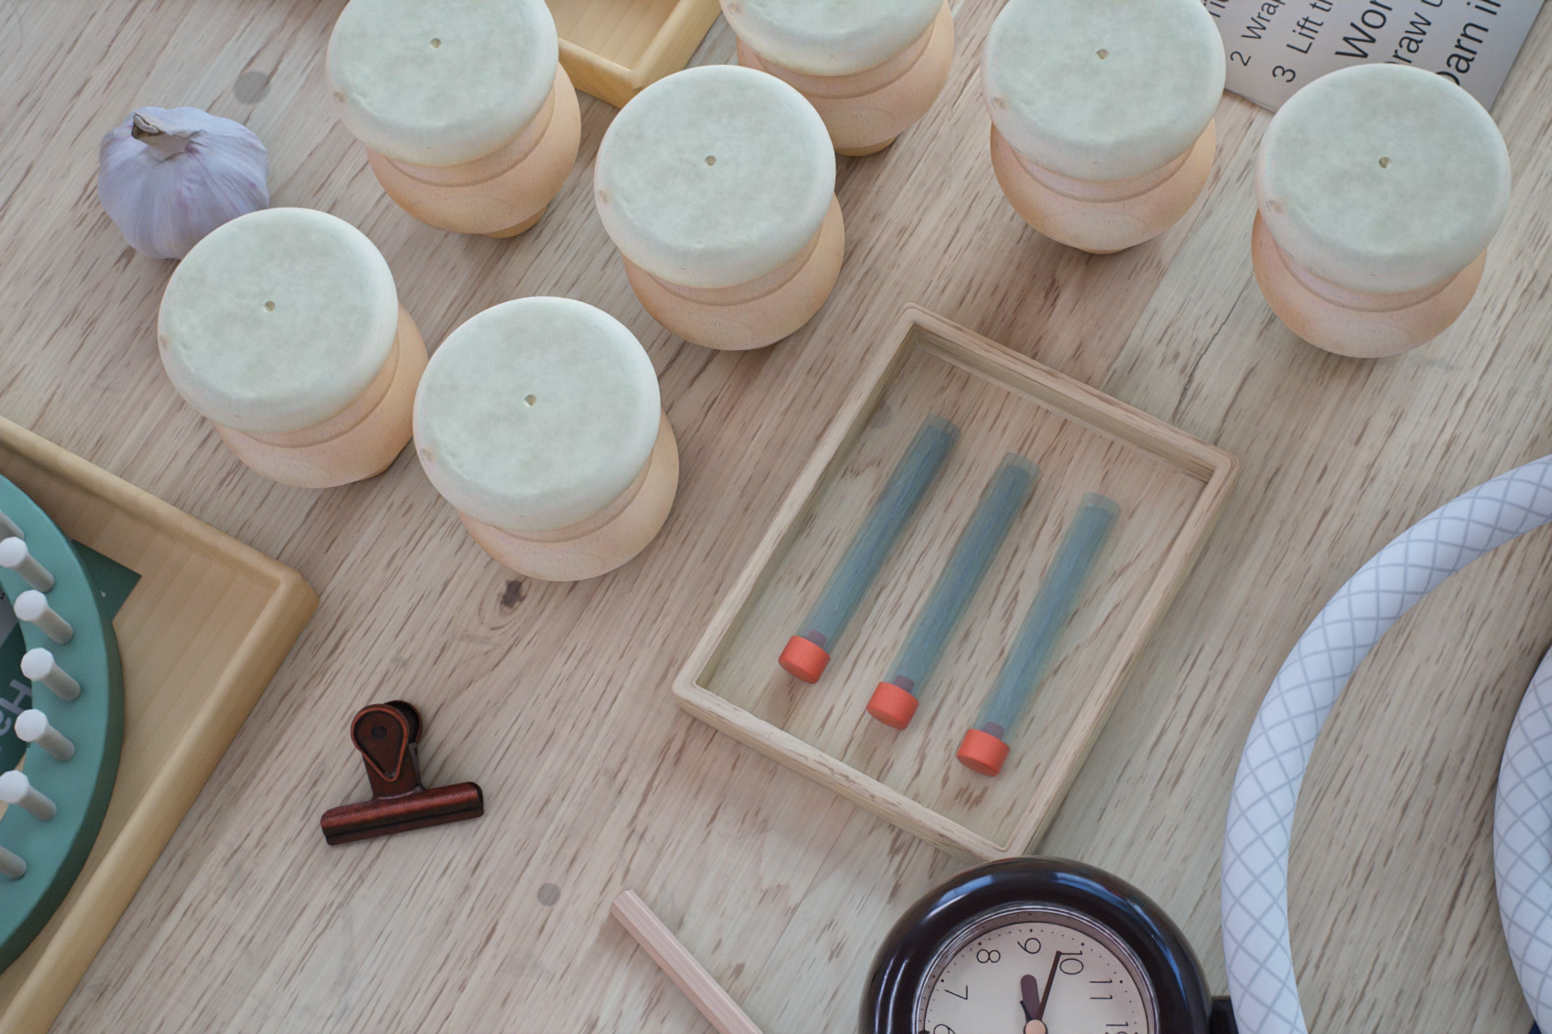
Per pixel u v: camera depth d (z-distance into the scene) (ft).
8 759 2.750
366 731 2.645
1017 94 2.549
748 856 2.638
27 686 2.779
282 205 2.978
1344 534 2.692
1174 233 2.839
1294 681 2.390
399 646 2.764
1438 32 2.886
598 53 2.990
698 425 2.819
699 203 2.544
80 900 2.618
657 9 3.002
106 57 3.079
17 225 3.008
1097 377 2.787
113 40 3.087
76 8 3.110
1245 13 2.922
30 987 2.590
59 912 2.684
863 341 2.834
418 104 2.622
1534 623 2.635
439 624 2.768
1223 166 2.862
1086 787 2.625
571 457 2.460
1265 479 2.723
